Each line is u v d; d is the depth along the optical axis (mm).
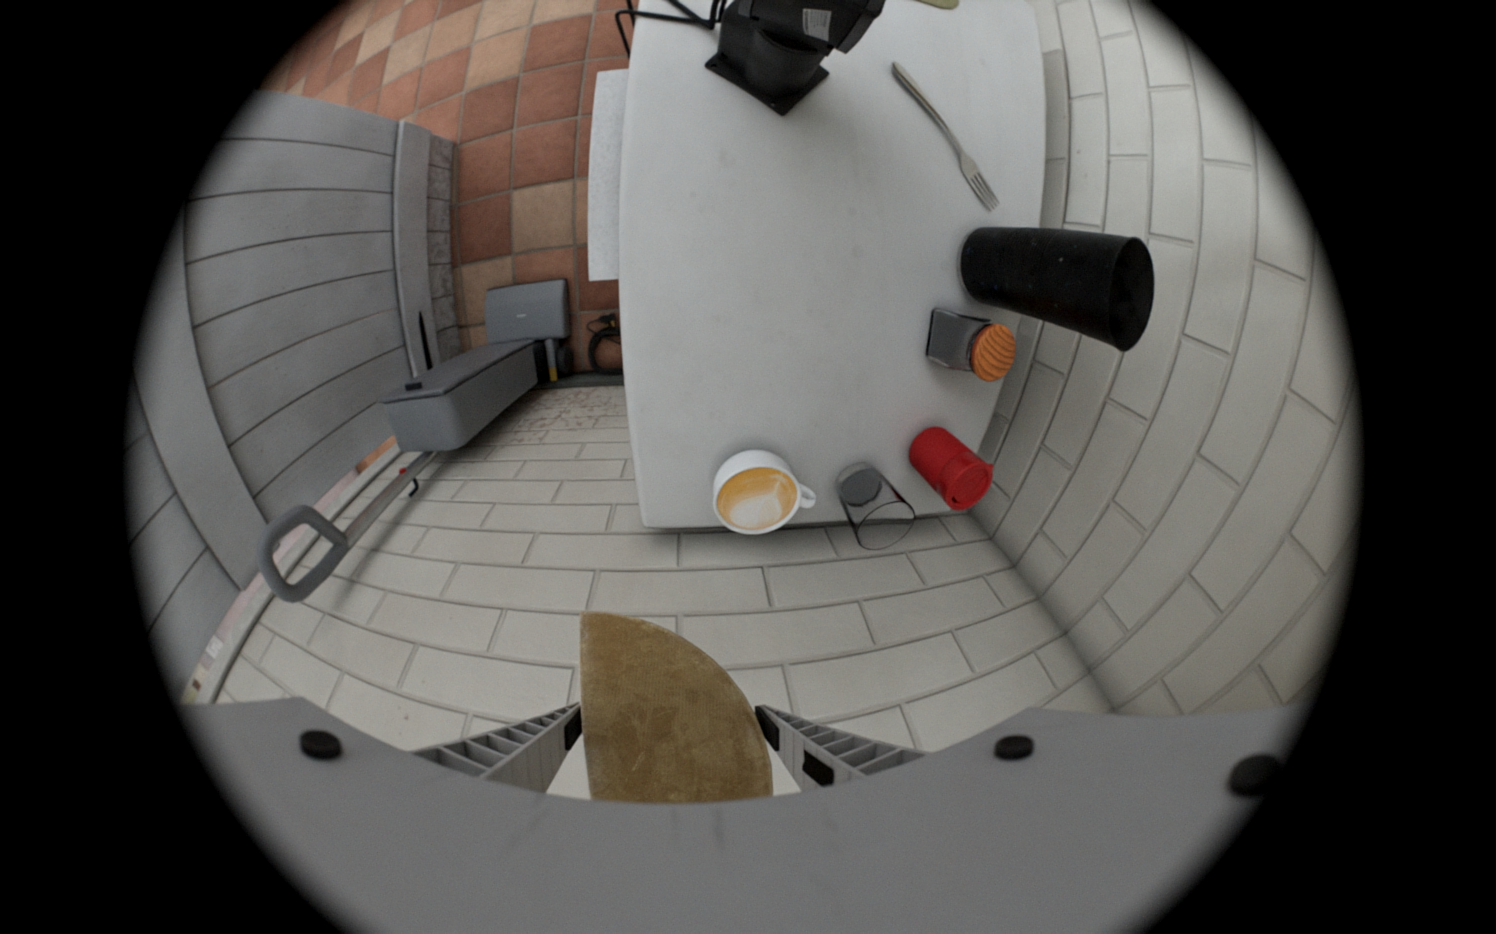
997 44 127
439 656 270
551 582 401
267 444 248
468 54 349
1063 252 171
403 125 317
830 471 444
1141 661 197
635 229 263
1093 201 223
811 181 253
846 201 266
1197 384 154
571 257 909
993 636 352
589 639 124
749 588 429
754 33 121
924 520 564
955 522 561
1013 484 475
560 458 666
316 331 344
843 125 219
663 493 430
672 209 257
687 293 305
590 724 95
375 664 224
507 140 623
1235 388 105
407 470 469
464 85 433
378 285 508
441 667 259
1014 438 471
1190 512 170
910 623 382
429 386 495
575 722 95
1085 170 210
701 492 437
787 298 319
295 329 281
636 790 79
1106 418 294
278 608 193
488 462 631
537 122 615
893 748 65
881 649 352
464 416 557
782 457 423
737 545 495
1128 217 182
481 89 469
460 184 661
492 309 885
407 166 417
